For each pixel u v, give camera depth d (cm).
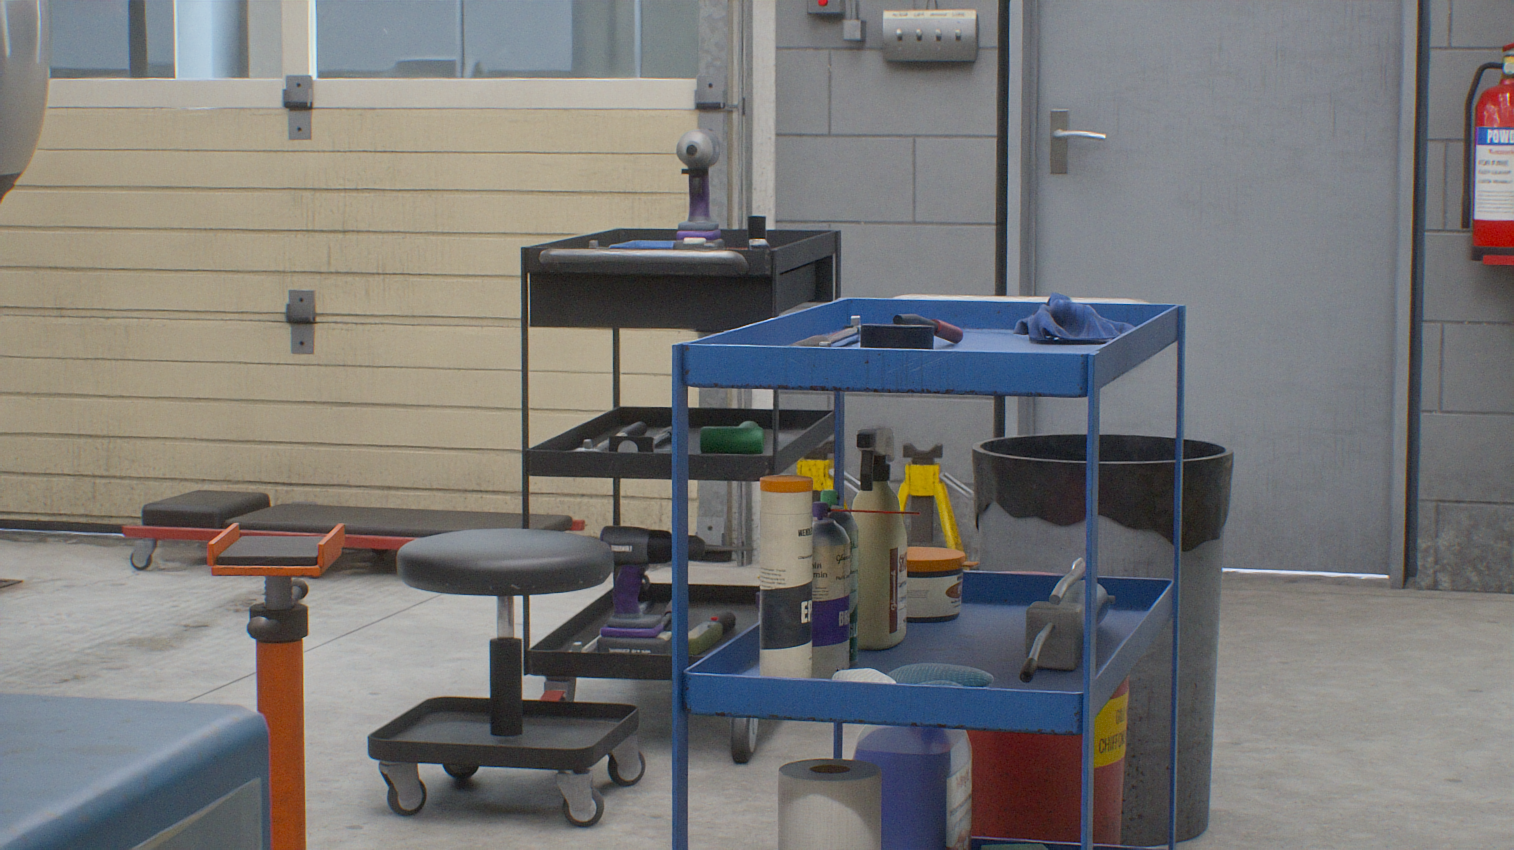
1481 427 695.8
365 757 523.2
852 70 725.8
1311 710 565.2
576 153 740.2
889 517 354.9
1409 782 505.9
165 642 632.1
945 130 721.4
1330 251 714.8
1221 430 726.0
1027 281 730.5
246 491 772.0
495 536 488.9
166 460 777.1
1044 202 731.5
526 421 520.8
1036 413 737.4
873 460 353.5
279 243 762.6
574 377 745.7
